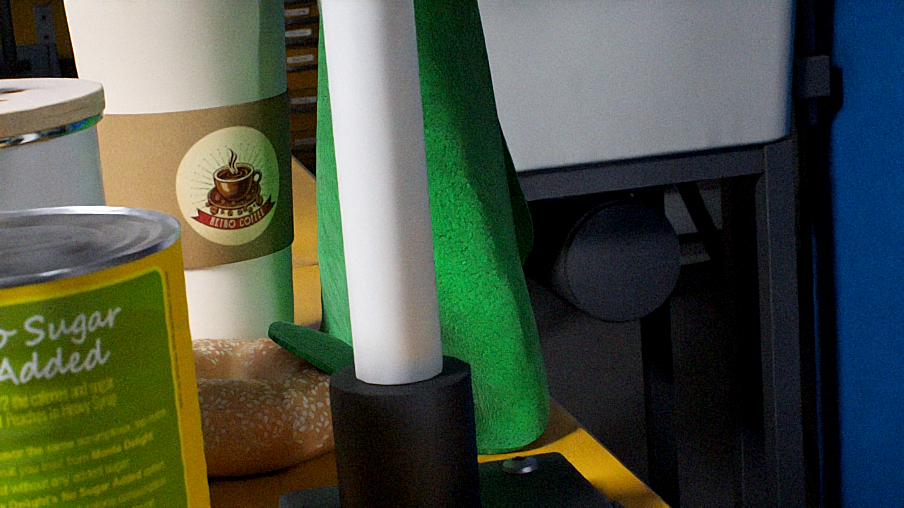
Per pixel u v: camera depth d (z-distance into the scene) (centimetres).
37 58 213.5
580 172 162.5
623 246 175.2
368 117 40.0
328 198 55.9
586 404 350.0
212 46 56.2
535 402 51.5
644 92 160.7
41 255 34.4
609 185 163.4
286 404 50.5
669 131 162.2
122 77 56.5
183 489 35.5
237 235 58.0
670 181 164.8
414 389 41.0
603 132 160.7
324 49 54.0
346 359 53.2
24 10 379.5
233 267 58.3
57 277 32.5
